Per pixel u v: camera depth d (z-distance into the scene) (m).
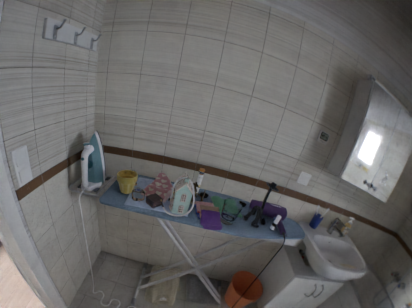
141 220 1.393
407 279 0.656
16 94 0.438
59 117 0.710
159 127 0.981
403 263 0.754
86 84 0.807
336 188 0.924
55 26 0.413
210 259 1.496
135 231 1.471
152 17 0.631
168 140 1.015
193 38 0.675
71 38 0.528
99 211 1.426
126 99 0.917
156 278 1.455
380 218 0.912
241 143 0.940
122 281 1.481
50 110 0.637
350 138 0.663
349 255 0.962
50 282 0.913
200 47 0.697
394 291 0.769
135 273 1.571
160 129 0.987
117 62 0.800
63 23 0.409
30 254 0.719
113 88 0.889
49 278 0.921
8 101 0.419
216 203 0.929
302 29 0.490
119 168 1.177
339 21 0.364
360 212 0.952
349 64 0.491
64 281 1.090
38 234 0.769
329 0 0.309
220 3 0.528
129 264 1.640
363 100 0.515
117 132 1.039
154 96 0.886
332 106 0.675
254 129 0.880
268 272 1.351
